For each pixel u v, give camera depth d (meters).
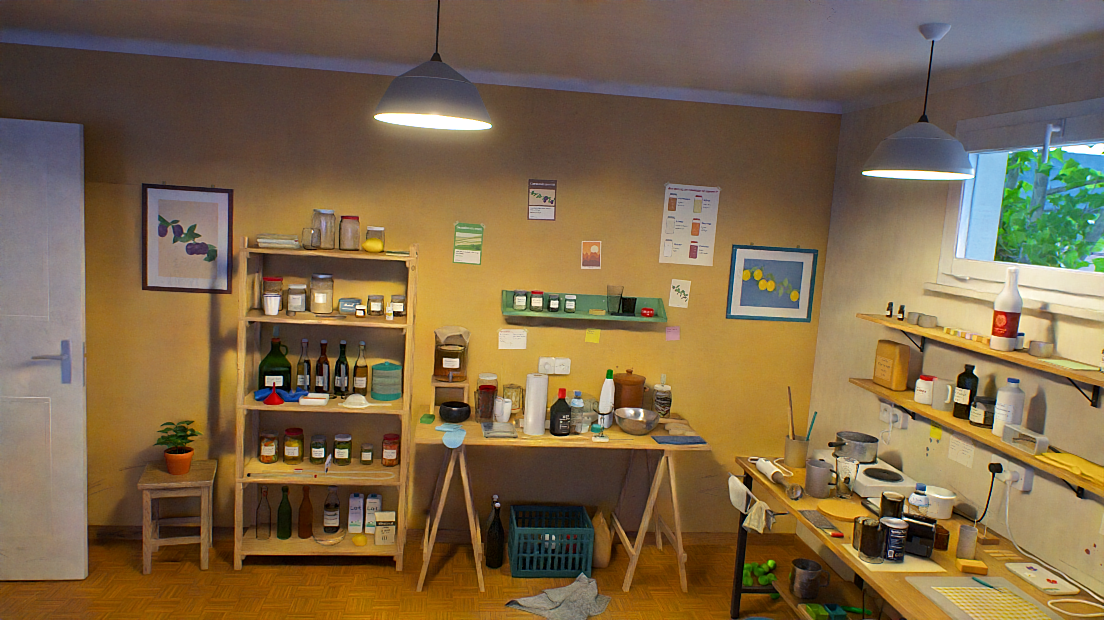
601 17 2.723
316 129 3.883
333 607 3.495
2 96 3.691
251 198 3.889
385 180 3.957
